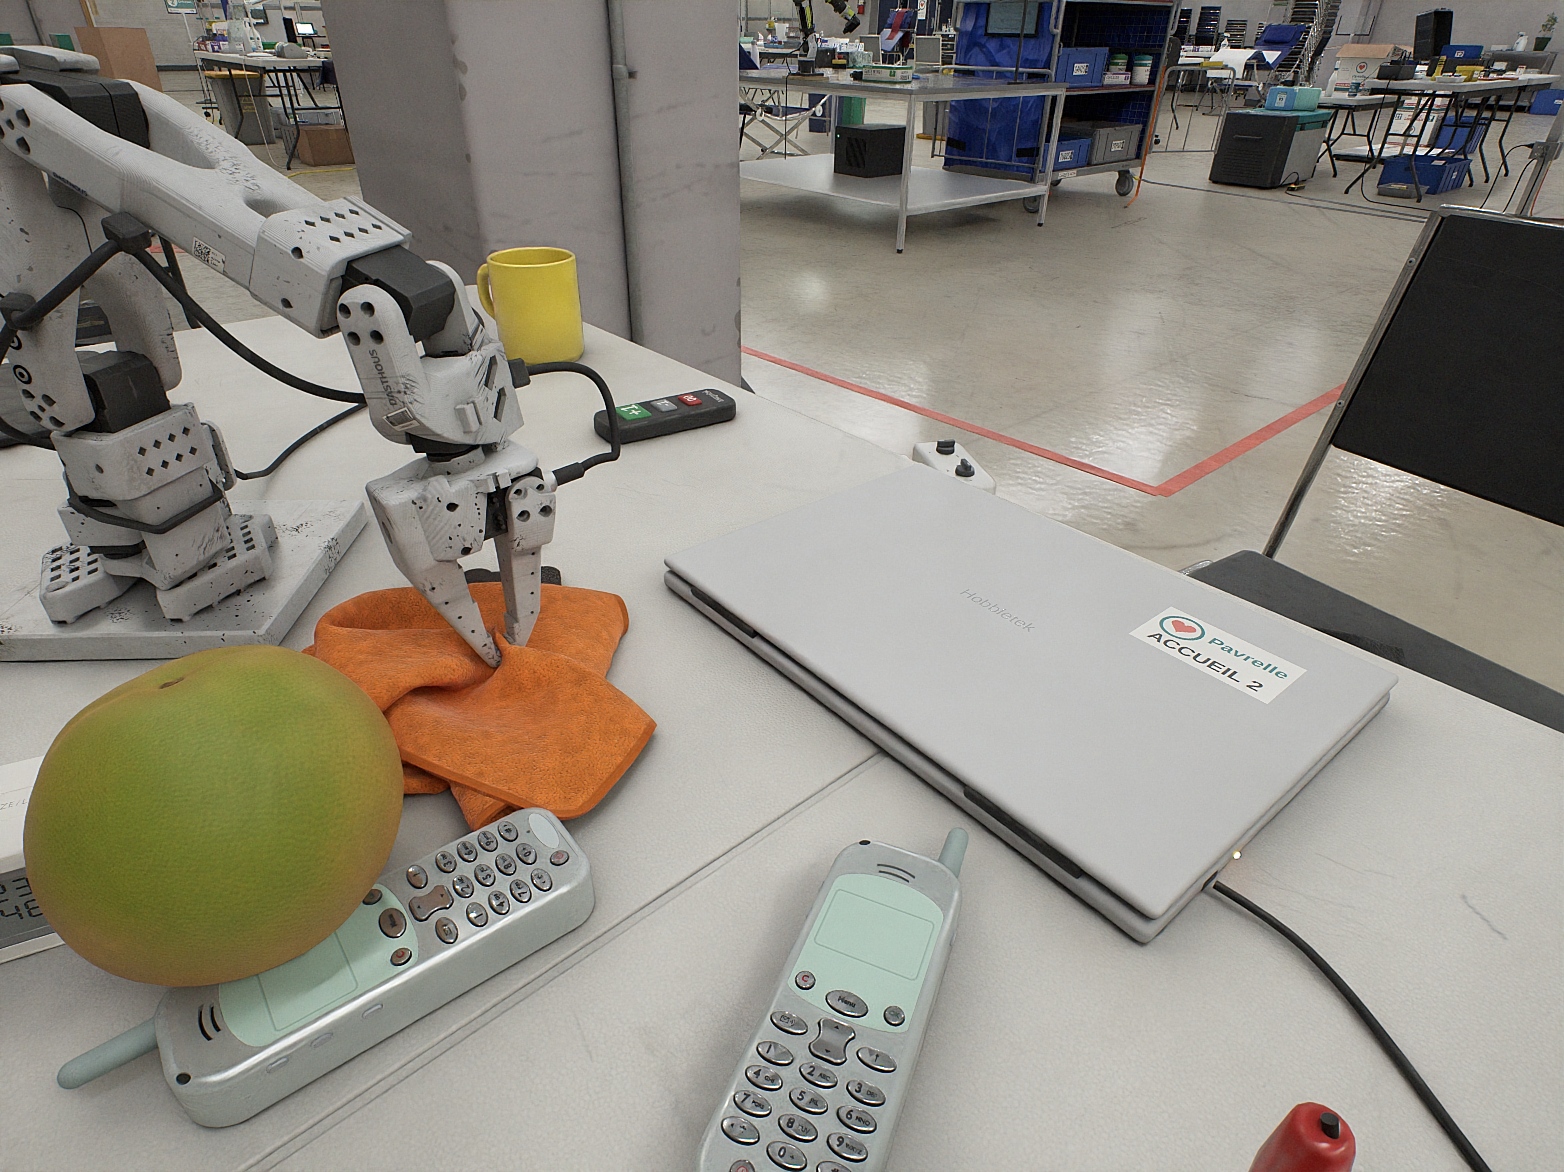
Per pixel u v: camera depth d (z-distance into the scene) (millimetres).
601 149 1252
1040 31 5286
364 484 628
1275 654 437
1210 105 14363
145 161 316
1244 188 6844
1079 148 5839
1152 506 2256
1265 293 4110
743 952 316
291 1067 266
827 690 423
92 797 233
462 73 1097
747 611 462
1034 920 329
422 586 375
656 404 718
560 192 1238
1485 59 6635
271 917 247
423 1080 277
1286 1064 285
